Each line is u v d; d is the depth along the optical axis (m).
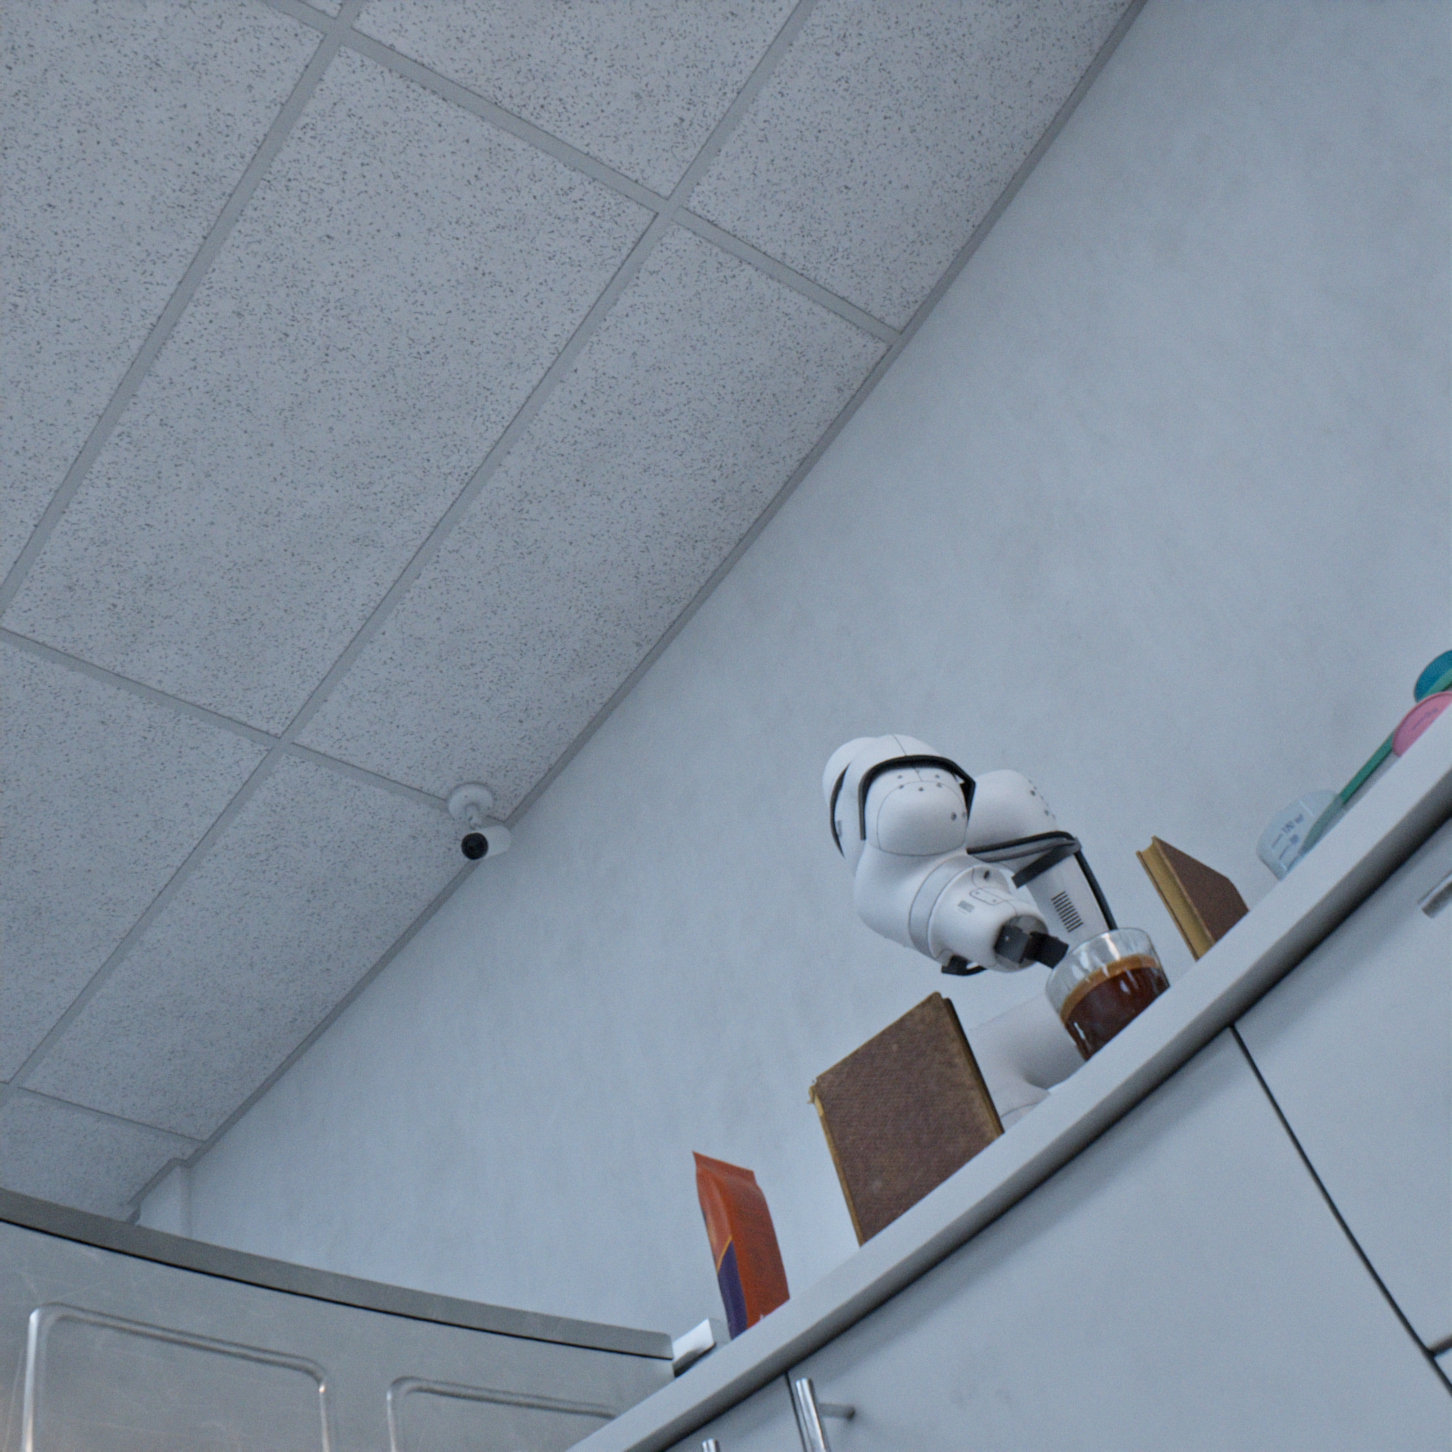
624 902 2.659
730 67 2.369
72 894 3.192
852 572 2.486
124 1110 3.551
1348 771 1.468
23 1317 1.285
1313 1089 0.686
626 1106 2.388
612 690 2.940
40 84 2.391
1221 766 1.645
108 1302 1.337
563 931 2.783
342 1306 1.441
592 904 2.742
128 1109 3.549
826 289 2.546
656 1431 0.970
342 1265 2.884
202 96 2.400
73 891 3.188
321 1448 1.287
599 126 2.417
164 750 3.003
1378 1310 0.601
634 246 2.513
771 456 2.698
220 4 2.333
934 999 1.049
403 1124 2.947
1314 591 1.615
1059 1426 0.719
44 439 2.680
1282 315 1.821
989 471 2.273
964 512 2.290
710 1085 2.235
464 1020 2.936
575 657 2.901
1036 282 2.333
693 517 2.757
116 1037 3.417
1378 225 1.706
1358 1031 0.677
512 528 2.764
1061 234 2.316
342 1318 1.428
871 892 1.075
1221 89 2.070
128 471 2.709
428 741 2.995
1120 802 1.772
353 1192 2.983
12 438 2.679
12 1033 3.412
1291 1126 0.688
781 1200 1.978
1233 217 1.968
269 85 2.391
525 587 2.825
